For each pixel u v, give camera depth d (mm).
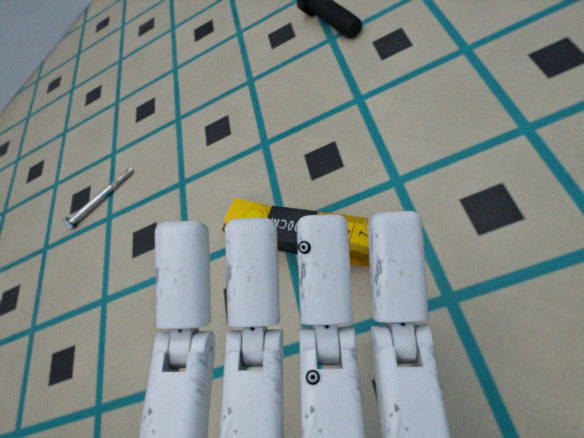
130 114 366
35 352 277
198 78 345
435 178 209
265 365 94
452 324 174
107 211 314
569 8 221
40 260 323
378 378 94
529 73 214
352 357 94
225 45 351
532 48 220
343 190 230
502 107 211
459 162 207
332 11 284
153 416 90
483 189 196
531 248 175
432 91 235
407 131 230
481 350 165
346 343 97
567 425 143
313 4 298
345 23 274
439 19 259
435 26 257
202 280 101
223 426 88
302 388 92
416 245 96
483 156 203
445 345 172
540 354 156
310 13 312
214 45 359
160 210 288
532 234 177
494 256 180
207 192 276
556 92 202
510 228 182
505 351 161
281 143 268
